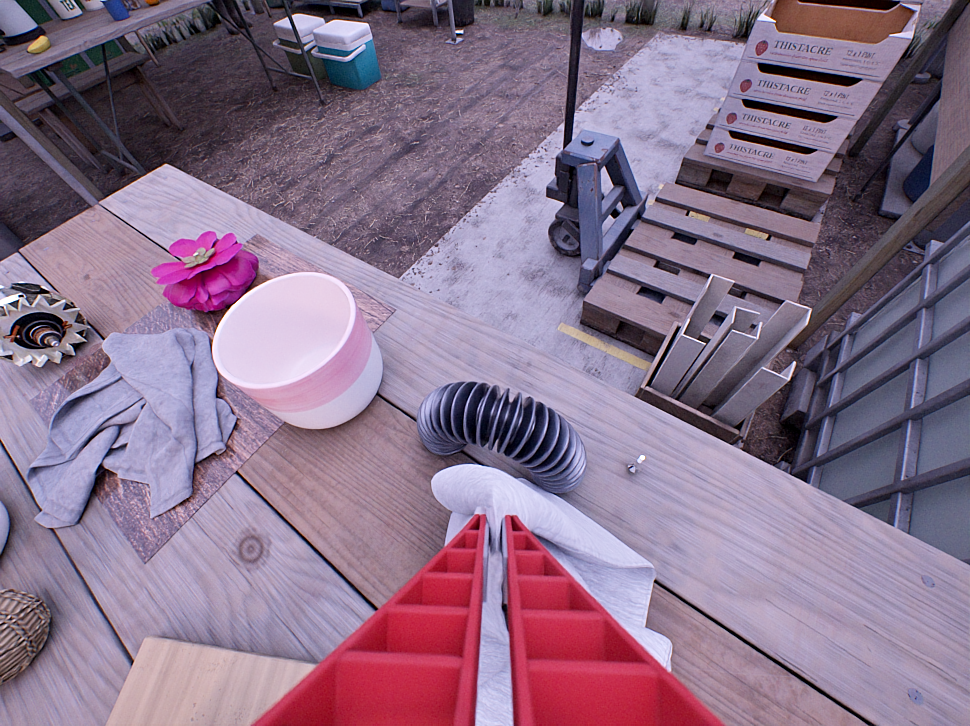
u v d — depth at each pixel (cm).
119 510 40.9
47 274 65.7
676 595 33.1
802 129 149.1
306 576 35.9
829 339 109.1
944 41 208.3
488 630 21.2
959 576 31.2
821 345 112.4
